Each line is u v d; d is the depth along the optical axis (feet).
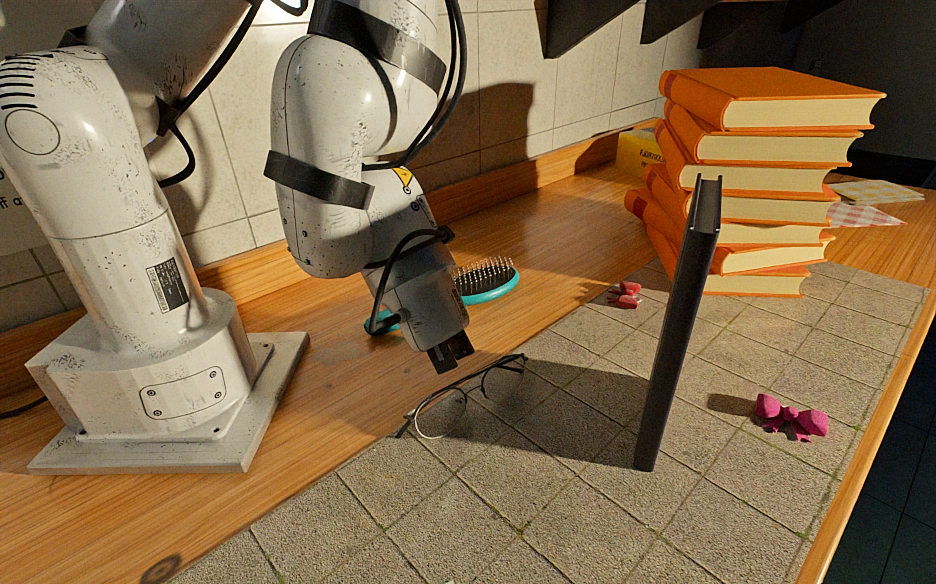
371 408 1.413
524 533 1.060
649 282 1.967
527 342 1.651
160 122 1.267
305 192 1.014
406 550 1.036
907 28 4.715
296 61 0.947
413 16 1.002
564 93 2.930
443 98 1.003
